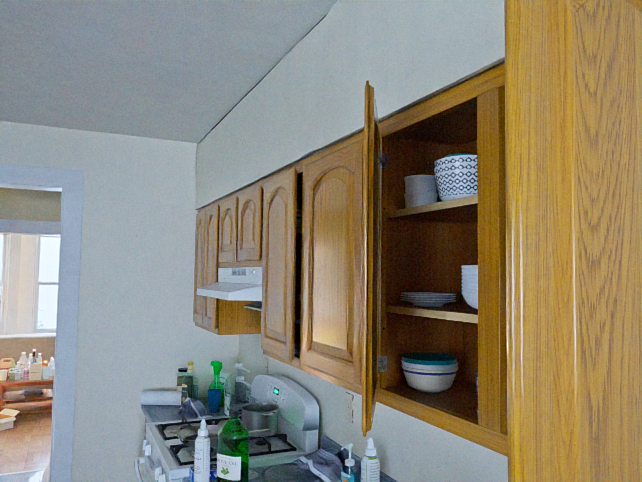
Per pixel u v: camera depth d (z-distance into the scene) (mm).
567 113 543
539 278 497
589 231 551
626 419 577
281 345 2057
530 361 484
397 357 1522
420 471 1800
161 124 3245
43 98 2790
